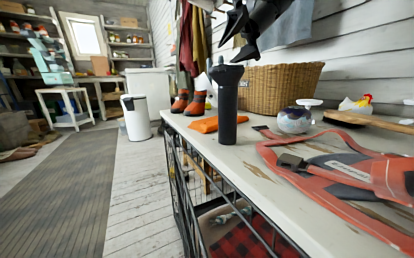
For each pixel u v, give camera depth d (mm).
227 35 373
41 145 1969
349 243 141
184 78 1792
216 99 604
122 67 3546
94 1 3089
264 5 375
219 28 1232
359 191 194
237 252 688
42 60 2342
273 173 239
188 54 1517
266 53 885
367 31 533
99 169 1490
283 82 501
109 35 3304
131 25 3169
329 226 156
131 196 1130
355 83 573
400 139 340
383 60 511
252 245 715
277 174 234
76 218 970
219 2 1183
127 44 3264
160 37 2928
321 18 635
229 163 272
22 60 2926
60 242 839
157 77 2528
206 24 1396
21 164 1667
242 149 321
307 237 147
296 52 734
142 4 3330
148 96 2550
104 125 2969
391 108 512
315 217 165
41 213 1029
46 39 2322
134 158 1676
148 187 1220
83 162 1633
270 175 235
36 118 2765
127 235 851
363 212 167
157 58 3466
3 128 1972
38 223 962
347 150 300
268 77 522
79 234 873
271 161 260
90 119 2865
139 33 3506
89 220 952
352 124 400
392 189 192
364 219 160
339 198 189
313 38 662
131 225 906
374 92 535
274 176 232
